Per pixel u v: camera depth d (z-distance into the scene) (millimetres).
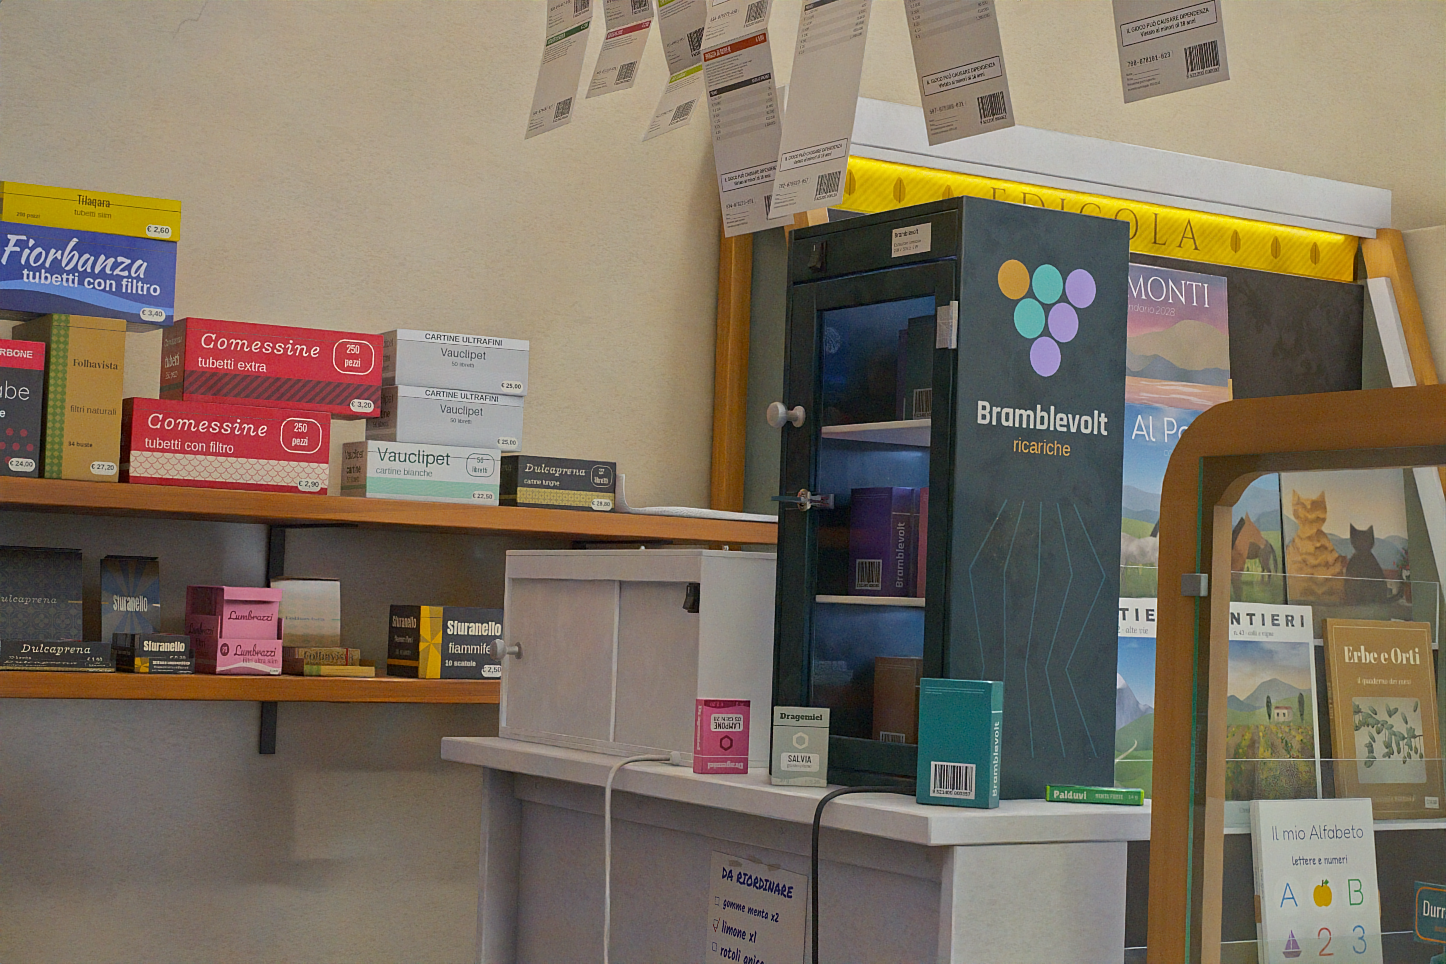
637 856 2127
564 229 2959
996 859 1693
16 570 2458
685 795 1944
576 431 2961
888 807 1707
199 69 2717
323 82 2796
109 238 2404
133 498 2379
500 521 2592
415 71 2858
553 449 2943
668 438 3030
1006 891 1697
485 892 2304
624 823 2151
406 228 2847
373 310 2822
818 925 1877
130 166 2671
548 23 2179
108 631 2488
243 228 2739
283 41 2771
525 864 2312
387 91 2838
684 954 2048
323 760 2774
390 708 2820
